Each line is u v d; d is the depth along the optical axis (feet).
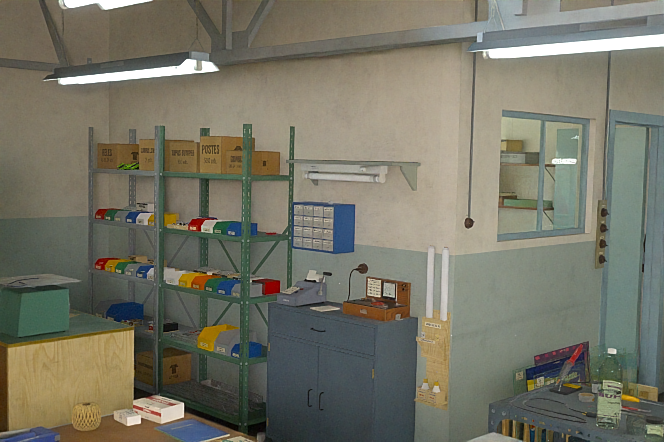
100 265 20.988
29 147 21.219
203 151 18.063
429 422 15.457
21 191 21.150
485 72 15.214
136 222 19.796
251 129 16.839
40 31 21.217
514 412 10.732
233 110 19.060
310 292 16.530
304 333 16.047
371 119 16.173
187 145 18.416
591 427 10.093
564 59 17.133
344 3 16.553
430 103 15.173
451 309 15.014
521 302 16.599
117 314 20.564
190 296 20.460
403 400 15.391
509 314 16.320
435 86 15.081
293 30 17.593
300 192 17.627
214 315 19.825
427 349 15.195
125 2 8.387
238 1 18.797
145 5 21.343
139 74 16.142
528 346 16.897
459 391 15.312
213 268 19.493
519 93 16.046
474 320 15.496
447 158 14.956
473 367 15.576
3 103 20.672
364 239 16.415
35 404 12.660
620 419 10.462
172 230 18.680
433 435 15.403
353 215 16.514
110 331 13.480
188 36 20.133
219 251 19.603
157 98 21.127
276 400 16.681
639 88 19.608
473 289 15.406
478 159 15.243
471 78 14.925
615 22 10.156
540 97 16.585
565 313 17.865
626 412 10.686
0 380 12.526
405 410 15.452
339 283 16.929
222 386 19.571
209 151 17.927
